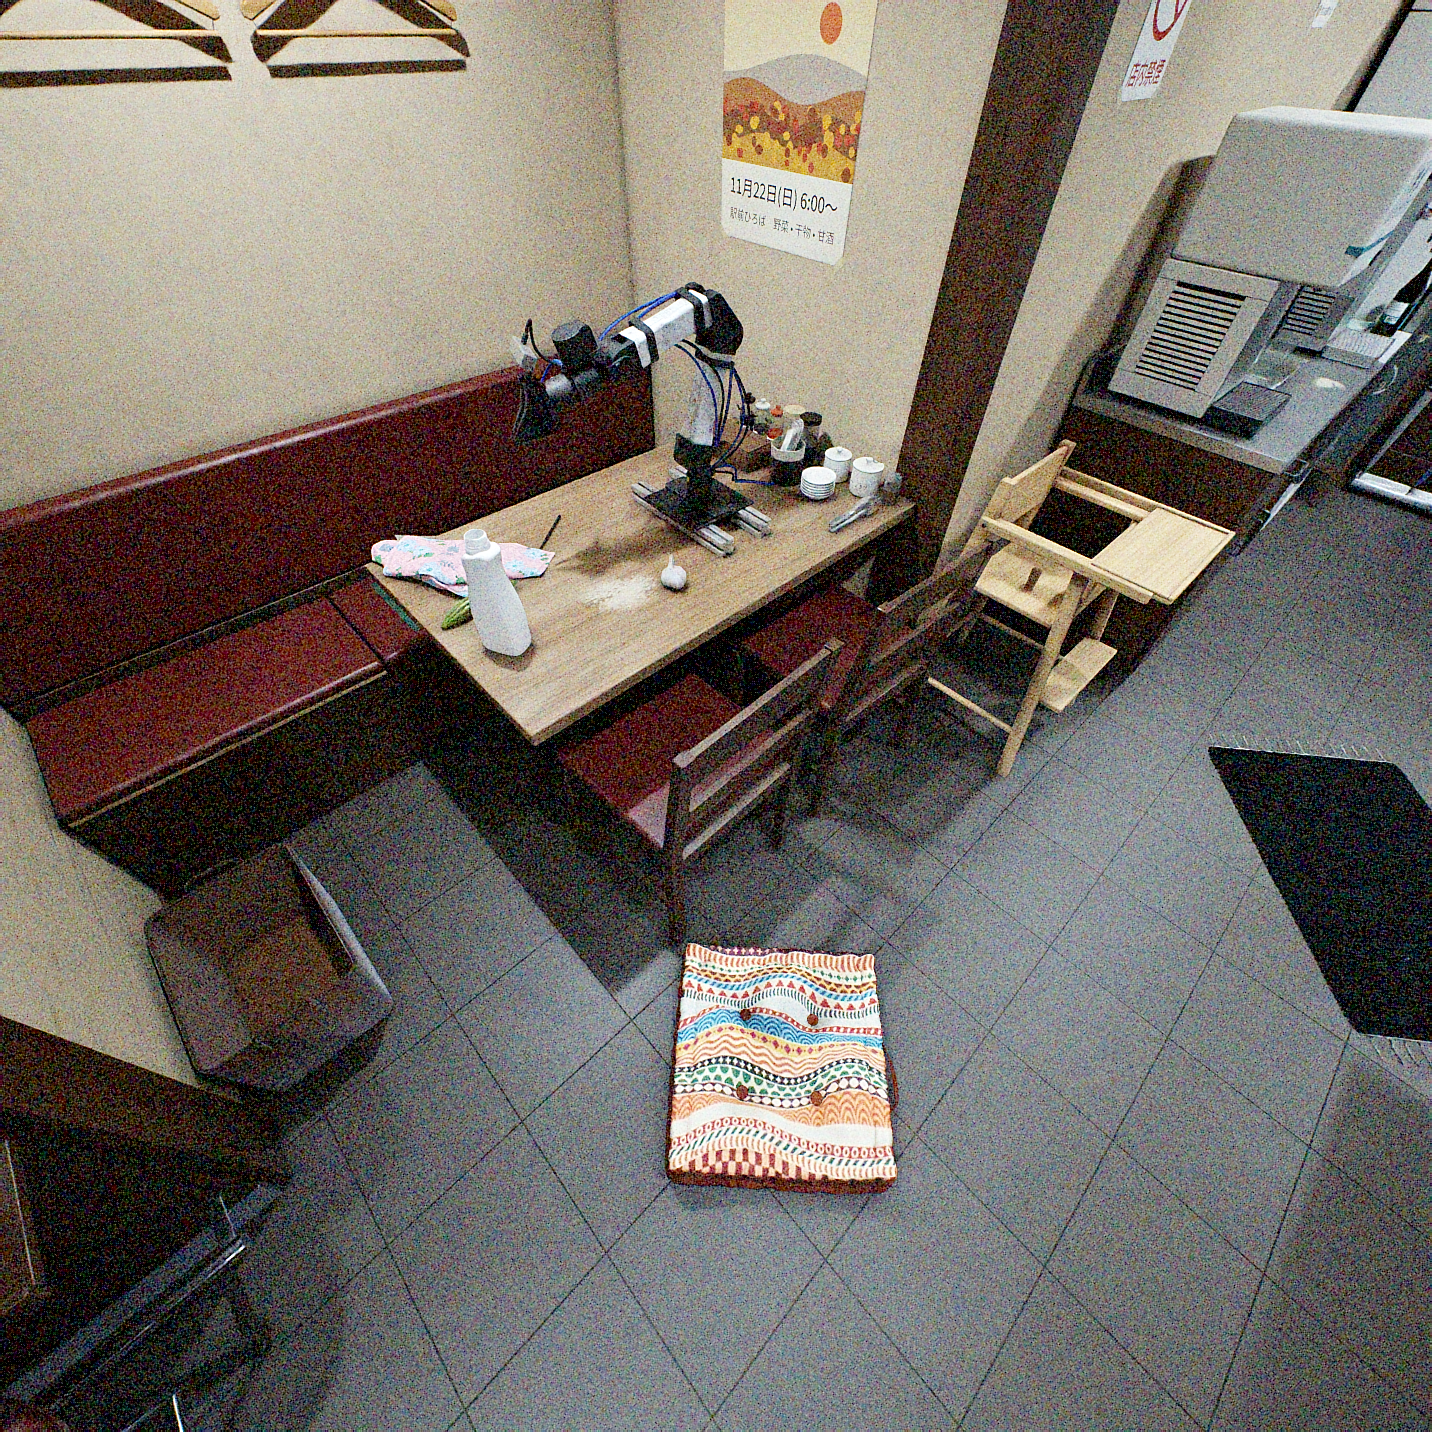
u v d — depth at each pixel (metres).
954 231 1.305
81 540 1.416
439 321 1.736
